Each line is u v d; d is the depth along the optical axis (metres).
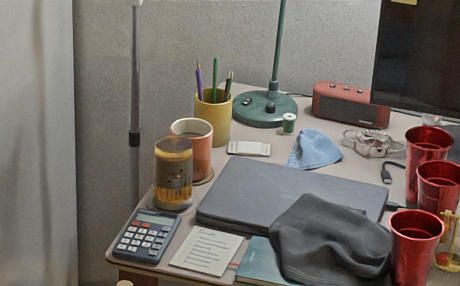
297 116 2.490
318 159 2.316
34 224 2.668
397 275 1.925
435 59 2.300
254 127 2.439
